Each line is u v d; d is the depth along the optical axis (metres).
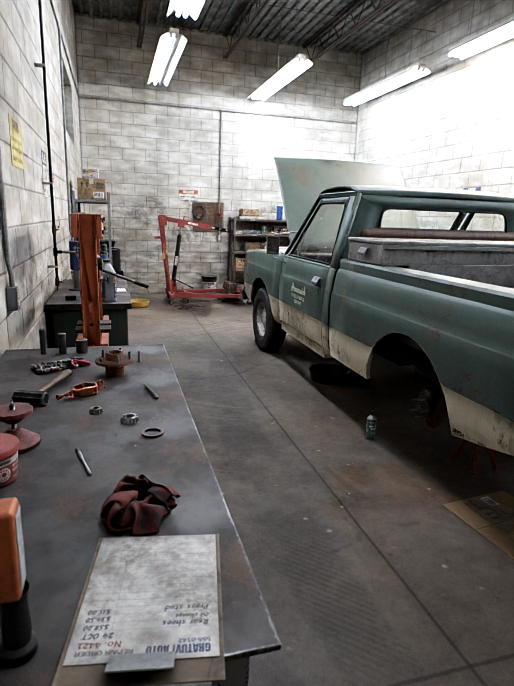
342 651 1.790
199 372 4.912
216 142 9.302
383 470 3.105
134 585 0.833
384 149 9.007
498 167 6.379
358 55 9.644
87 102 8.555
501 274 3.503
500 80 6.297
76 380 1.845
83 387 1.736
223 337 6.367
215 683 0.777
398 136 8.559
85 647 0.711
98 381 1.754
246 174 9.597
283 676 1.684
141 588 0.827
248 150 9.499
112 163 8.895
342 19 8.065
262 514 2.599
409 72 7.241
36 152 3.453
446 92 7.308
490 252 3.433
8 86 2.551
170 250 9.544
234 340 6.233
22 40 3.027
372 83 9.338
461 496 2.840
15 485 1.130
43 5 4.135
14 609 0.669
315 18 8.018
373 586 2.114
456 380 2.432
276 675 1.687
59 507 1.052
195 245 9.653
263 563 2.231
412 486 2.929
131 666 0.663
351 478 2.995
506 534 2.492
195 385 4.533
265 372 4.988
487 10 6.472
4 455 1.098
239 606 0.803
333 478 2.987
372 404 4.220
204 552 0.921
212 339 6.243
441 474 3.082
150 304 8.497
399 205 3.836
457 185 7.146
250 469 3.058
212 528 1.000
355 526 2.525
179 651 0.710
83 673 0.673
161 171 9.155
